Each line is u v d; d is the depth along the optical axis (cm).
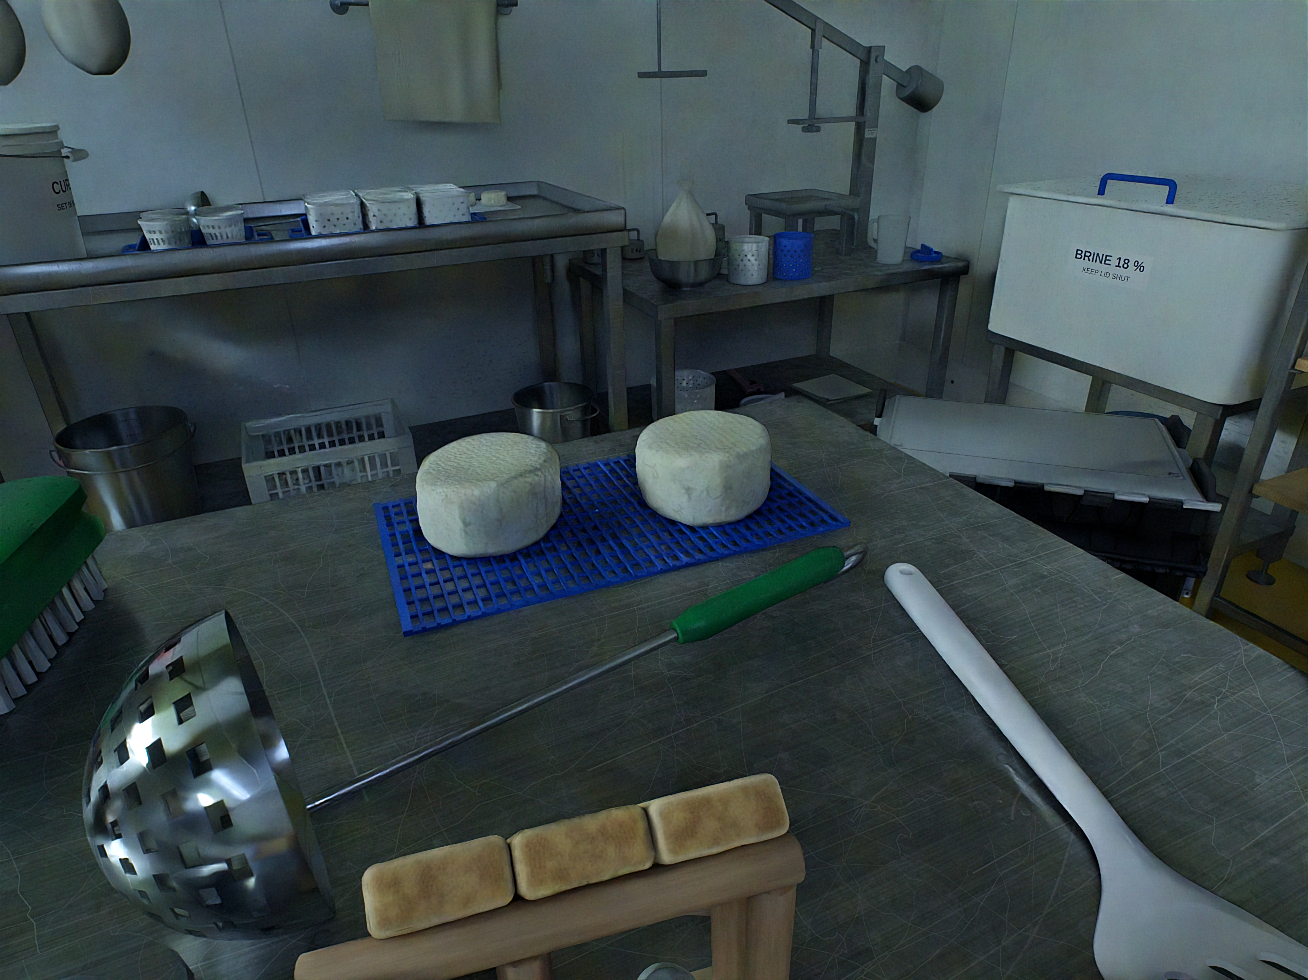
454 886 17.6
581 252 264.9
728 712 42.7
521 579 54.5
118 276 154.4
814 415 78.9
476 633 49.3
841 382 280.6
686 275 212.1
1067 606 50.3
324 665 47.0
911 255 244.8
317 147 222.2
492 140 240.1
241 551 58.7
